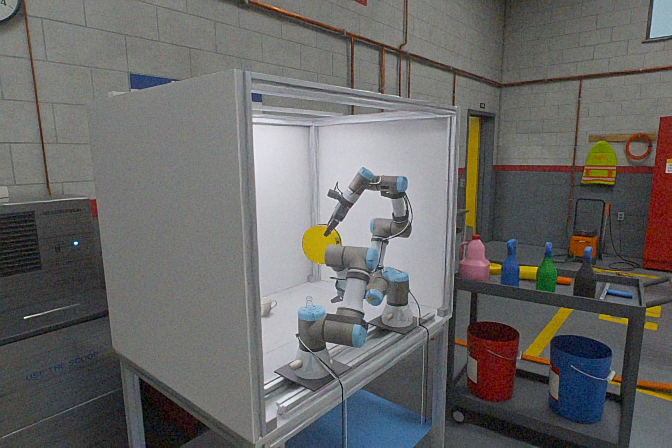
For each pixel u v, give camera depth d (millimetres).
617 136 6029
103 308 1881
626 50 5840
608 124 6094
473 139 7081
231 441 1194
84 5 2220
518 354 2385
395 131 2027
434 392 2025
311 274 2485
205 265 1122
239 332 1062
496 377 2353
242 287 1026
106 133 1407
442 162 1892
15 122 2047
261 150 2104
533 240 6982
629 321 2259
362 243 2255
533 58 6596
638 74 5794
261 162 2112
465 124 6059
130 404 1669
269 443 1153
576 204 6152
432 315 1840
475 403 2329
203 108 1026
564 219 6640
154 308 1358
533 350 3329
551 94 6507
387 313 1721
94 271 2142
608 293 2117
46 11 2096
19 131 2063
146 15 2470
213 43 2825
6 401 1616
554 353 2239
